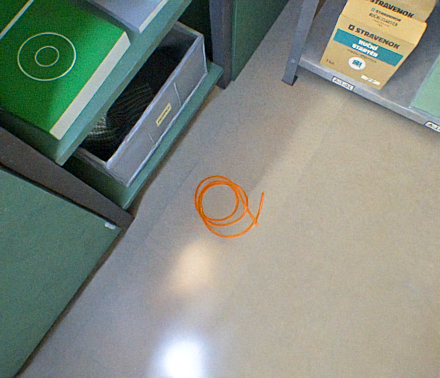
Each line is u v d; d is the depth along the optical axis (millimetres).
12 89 559
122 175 853
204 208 1044
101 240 828
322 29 1056
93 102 590
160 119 883
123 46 605
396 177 1066
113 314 962
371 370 920
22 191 494
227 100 1149
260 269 991
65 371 927
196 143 1106
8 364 756
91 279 989
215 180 1069
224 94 1156
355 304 964
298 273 987
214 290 976
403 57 862
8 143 457
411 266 992
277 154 1092
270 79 1170
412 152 1089
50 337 950
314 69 1037
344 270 989
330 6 1078
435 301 966
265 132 1114
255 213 1038
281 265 994
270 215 1036
